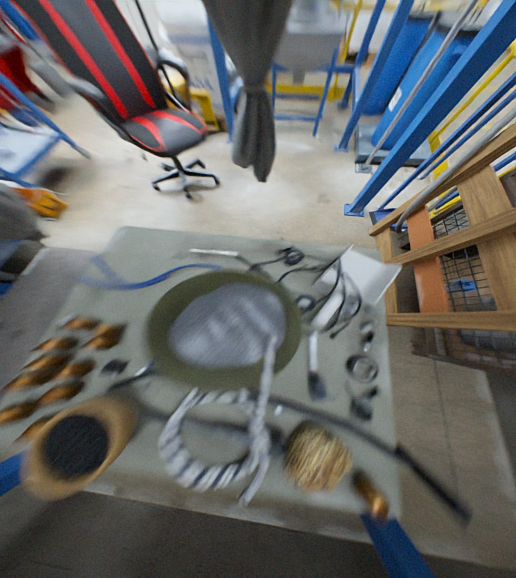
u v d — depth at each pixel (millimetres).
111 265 383
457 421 786
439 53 829
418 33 1285
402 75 1538
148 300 350
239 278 294
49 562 505
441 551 634
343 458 231
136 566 517
